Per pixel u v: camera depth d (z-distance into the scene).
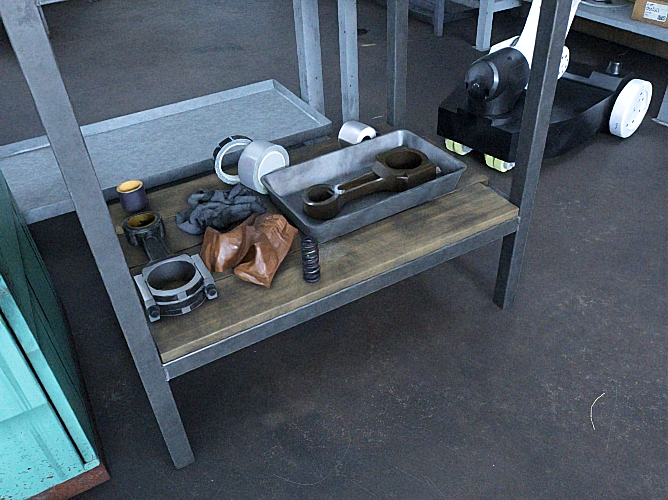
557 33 1.002
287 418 1.180
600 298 1.417
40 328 0.914
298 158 1.435
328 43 3.035
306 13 1.807
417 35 3.073
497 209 1.217
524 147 1.148
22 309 0.811
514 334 1.335
